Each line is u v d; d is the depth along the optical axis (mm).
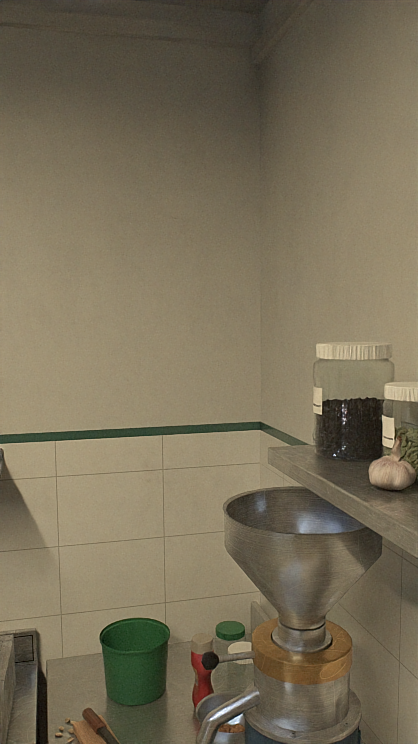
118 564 1848
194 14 1781
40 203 1721
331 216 1417
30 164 1706
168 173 1799
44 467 1774
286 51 1637
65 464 1788
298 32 1558
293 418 1673
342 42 1335
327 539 928
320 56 1442
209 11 1790
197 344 1860
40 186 1717
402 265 1143
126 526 1845
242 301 1883
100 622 1849
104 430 1807
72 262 1754
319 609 1006
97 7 1715
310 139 1512
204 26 1766
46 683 1824
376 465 791
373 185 1233
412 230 1108
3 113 1679
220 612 1939
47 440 1770
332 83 1388
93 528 1822
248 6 1778
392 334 1184
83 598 1831
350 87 1309
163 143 1789
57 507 1792
